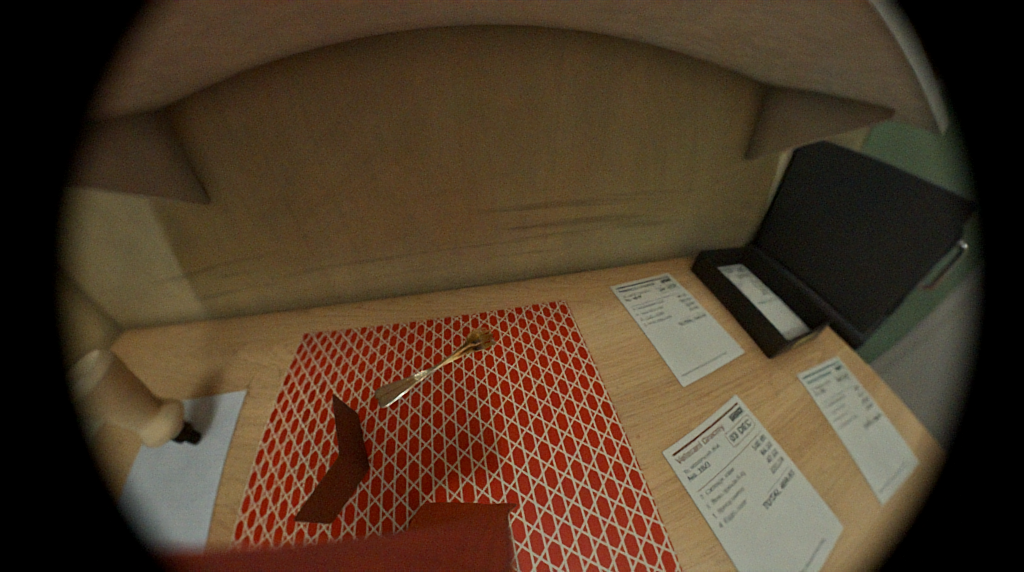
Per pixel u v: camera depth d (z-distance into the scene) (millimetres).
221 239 271
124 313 267
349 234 332
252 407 236
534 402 277
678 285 435
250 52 127
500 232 387
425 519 139
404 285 413
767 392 255
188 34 63
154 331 302
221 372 266
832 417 203
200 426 195
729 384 274
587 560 149
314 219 303
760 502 158
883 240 234
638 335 352
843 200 296
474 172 320
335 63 197
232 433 201
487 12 171
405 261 384
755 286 416
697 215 446
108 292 227
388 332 355
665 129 323
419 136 275
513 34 221
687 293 417
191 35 66
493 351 334
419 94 244
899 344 353
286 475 182
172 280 276
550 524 176
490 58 234
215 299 328
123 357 235
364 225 330
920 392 287
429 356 325
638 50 247
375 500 183
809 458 176
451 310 396
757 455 196
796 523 130
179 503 119
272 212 277
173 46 64
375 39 194
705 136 338
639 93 284
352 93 223
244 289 336
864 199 257
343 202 301
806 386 247
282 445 207
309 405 252
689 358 312
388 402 264
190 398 221
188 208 225
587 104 287
